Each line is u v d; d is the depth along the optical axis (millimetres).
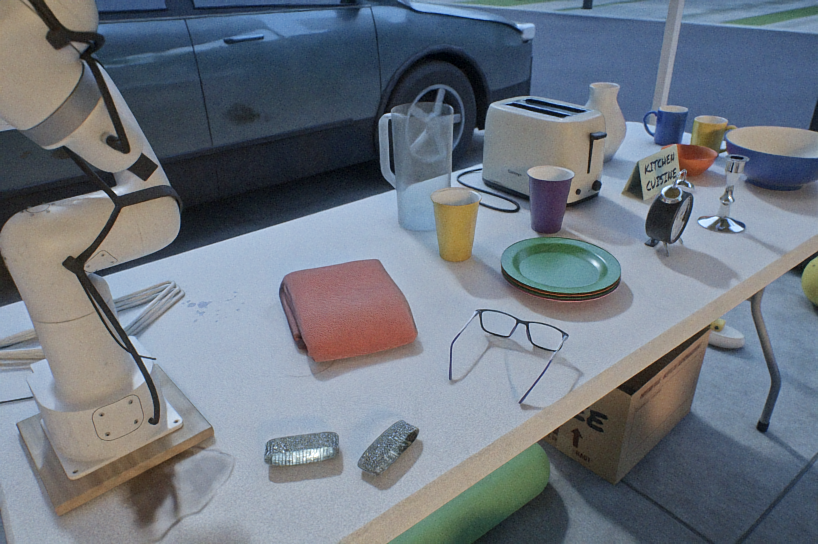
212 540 601
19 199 2304
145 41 2390
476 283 1040
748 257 1099
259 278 1076
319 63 2861
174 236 670
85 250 590
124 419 670
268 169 2917
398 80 3250
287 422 748
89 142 507
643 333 896
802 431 1732
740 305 2328
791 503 1514
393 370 834
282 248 1181
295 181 3689
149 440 701
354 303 894
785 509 1499
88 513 634
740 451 1671
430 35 3204
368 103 3110
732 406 1831
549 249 1093
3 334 938
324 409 767
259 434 731
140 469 676
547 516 1498
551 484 1586
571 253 1084
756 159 1324
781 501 1521
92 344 639
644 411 1533
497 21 3524
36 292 594
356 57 2971
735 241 1157
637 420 1520
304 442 687
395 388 800
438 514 1352
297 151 2972
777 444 1690
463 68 3583
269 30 2680
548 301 982
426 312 963
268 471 679
